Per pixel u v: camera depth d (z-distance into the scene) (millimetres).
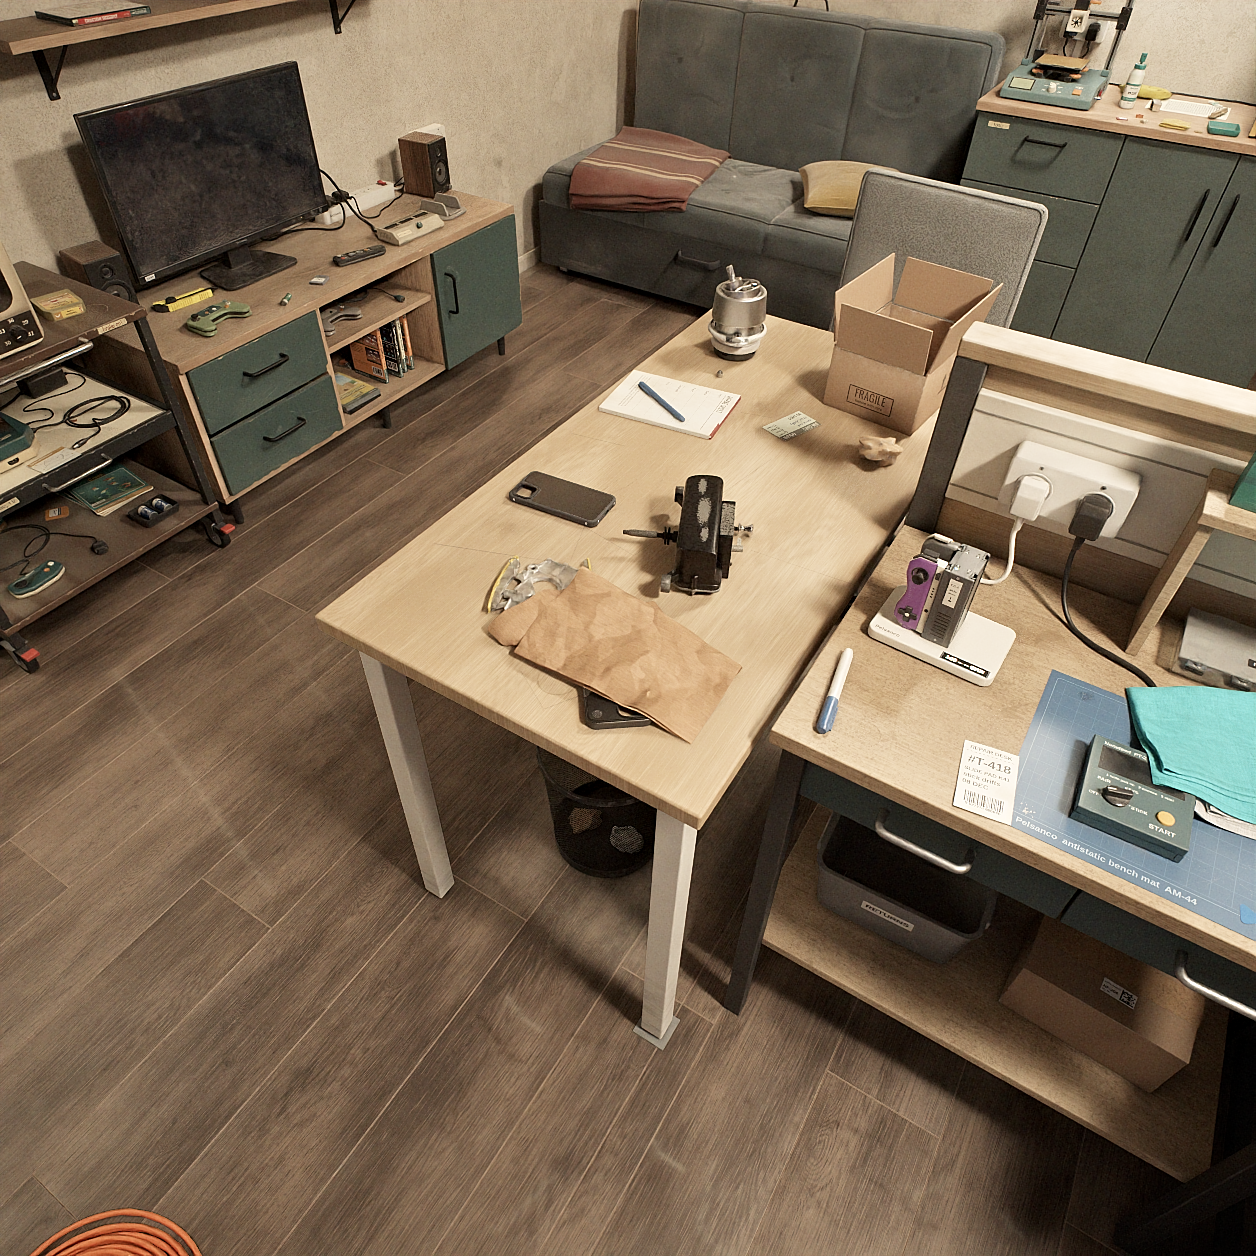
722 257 3247
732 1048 1482
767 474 1405
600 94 3765
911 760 952
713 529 1168
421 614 1158
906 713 999
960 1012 1316
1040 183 2901
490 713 1053
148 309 2272
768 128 3533
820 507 1345
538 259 3813
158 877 1688
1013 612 1124
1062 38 3051
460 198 2900
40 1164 1340
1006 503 1111
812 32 3264
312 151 2476
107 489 2300
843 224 3049
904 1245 1288
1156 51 2940
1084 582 1177
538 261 3818
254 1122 1387
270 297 2337
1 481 1873
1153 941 900
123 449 2012
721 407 1536
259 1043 1473
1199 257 2790
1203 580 1078
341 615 1154
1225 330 2869
